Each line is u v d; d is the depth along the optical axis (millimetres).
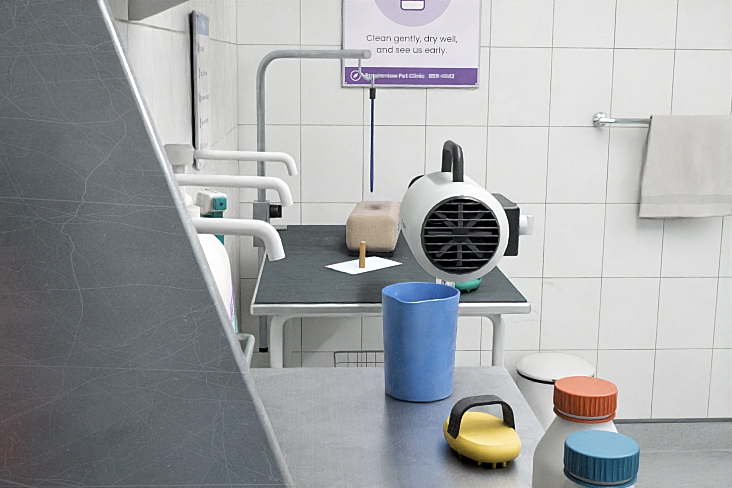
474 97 3104
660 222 3213
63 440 467
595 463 590
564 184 3172
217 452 472
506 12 3060
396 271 2361
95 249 451
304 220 3149
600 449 599
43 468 469
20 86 435
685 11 3088
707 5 3088
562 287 3237
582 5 3068
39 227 448
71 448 468
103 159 443
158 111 1524
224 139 2627
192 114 1945
